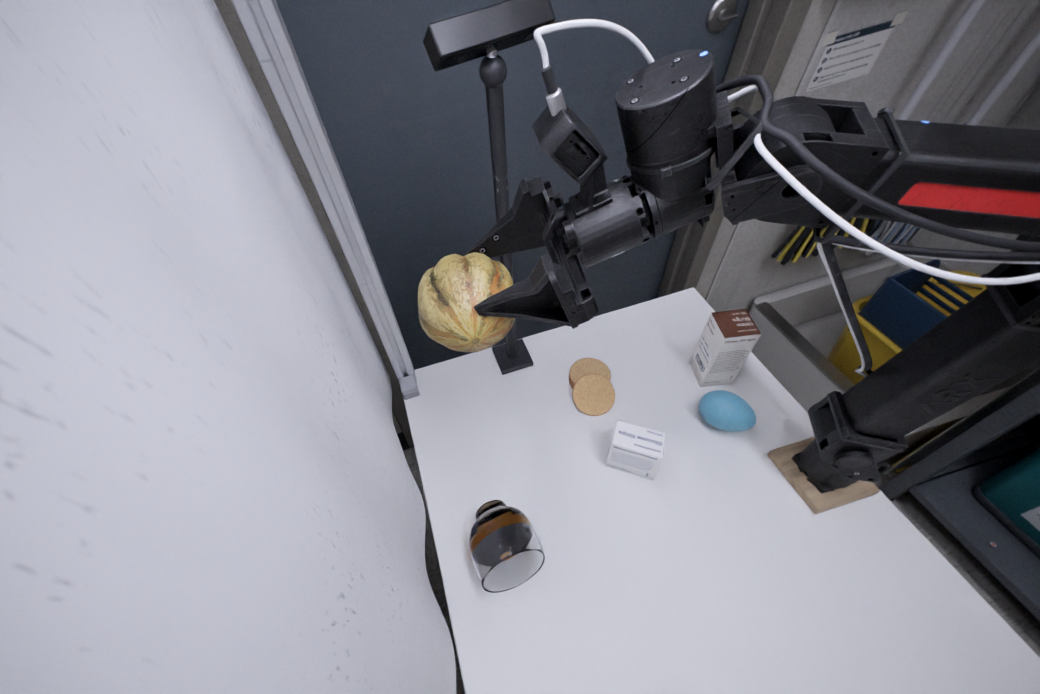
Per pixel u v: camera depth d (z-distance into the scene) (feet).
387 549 1.172
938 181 1.079
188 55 0.911
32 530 0.321
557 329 2.903
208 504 0.483
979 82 4.402
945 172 1.064
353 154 3.255
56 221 0.378
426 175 3.528
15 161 0.362
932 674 1.824
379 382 2.388
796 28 3.359
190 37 0.990
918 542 2.087
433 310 1.319
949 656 1.855
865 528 2.123
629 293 5.420
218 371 0.547
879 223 5.230
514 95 3.327
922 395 1.609
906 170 1.069
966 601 1.958
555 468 2.334
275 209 1.173
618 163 4.037
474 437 2.463
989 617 1.927
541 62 3.236
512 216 1.430
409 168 3.448
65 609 0.335
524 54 3.165
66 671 0.330
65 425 0.348
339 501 0.862
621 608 1.959
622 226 1.219
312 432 0.897
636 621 1.931
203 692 0.451
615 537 2.124
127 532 0.389
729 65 3.721
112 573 0.373
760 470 2.291
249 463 0.563
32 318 0.337
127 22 0.685
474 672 1.856
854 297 6.333
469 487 2.296
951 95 4.401
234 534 0.520
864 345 1.547
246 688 0.516
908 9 3.614
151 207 0.601
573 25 1.004
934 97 4.346
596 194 1.234
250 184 0.990
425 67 3.024
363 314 3.881
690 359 2.666
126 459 0.393
